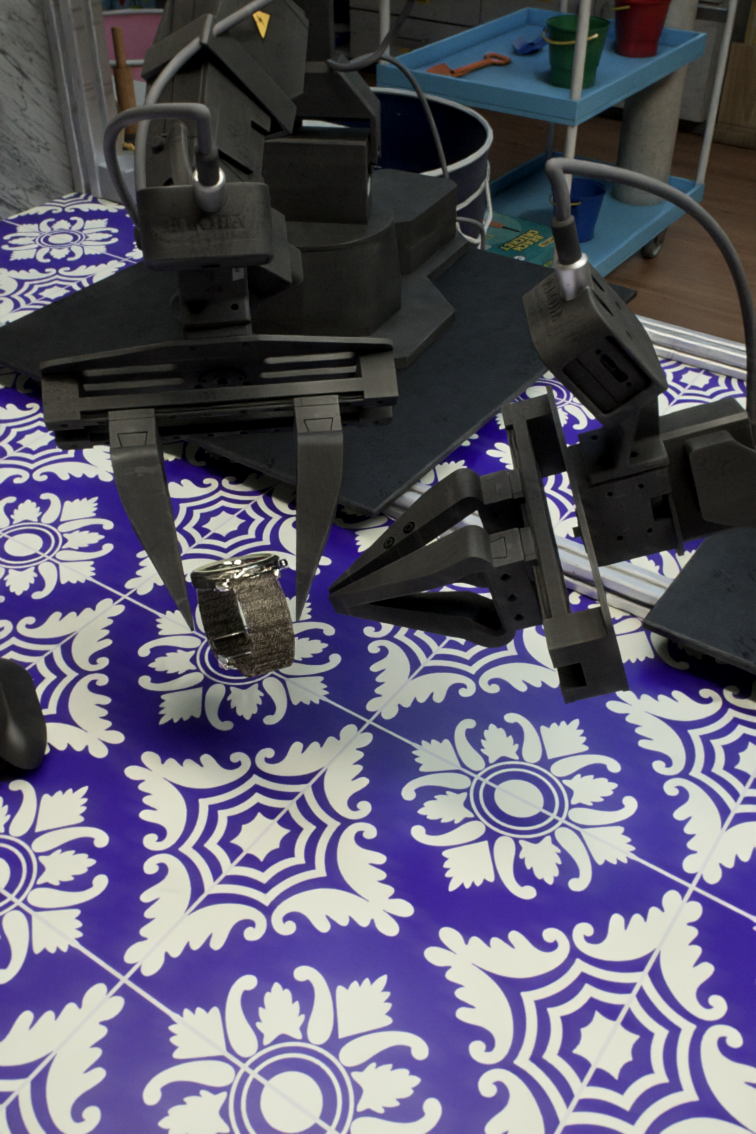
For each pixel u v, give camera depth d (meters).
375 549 0.464
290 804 0.513
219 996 0.437
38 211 1.100
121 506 0.701
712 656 0.561
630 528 0.429
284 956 0.451
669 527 0.430
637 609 0.614
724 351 0.826
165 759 0.534
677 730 0.550
